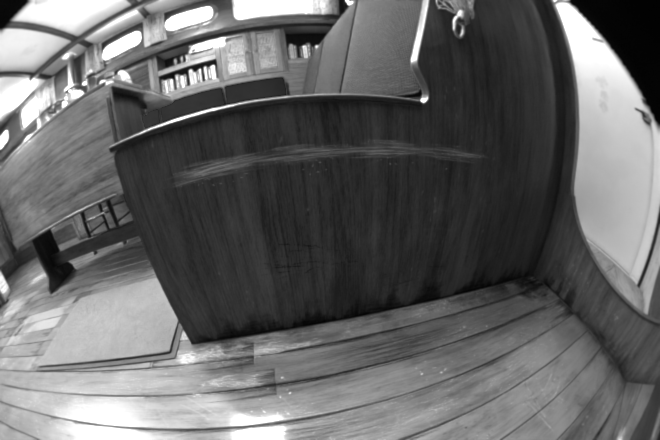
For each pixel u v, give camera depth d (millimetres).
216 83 1471
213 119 271
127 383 427
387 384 388
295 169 333
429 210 398
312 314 506
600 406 180
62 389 397
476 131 306
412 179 360
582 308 362
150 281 750
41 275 1145
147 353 483
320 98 270
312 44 1516
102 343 517
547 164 338
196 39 1163
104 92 429
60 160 506
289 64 1458
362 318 526
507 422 271
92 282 857
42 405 346
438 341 443
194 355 485
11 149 1004
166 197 324
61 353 488
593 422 169
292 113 283
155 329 548
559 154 316
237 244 392
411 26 254
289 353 471
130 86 549
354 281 471
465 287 533
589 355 284
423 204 390
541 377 308
